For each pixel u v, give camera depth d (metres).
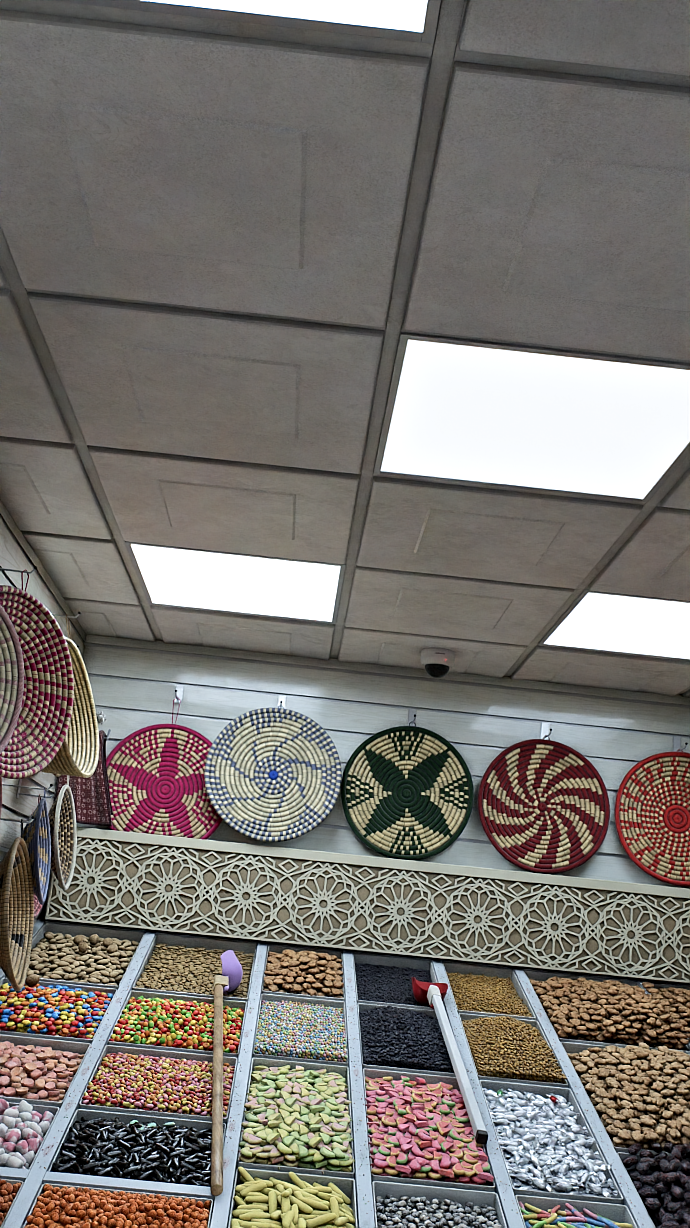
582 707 4.003
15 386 2.175
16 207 1.623
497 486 2.437
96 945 3.566
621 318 1.754
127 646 3.989
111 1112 2.482
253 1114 2.525
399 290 1.752
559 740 3.968
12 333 1.972
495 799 3.865
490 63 1.293
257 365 2.007
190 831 3.789
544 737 3.954
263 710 3.857
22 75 1.371
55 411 2.259
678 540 2.614
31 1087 2.556
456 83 1.310
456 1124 2.559
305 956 3.449
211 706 3.946
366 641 3.729
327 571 3.090
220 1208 2.150
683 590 2.940
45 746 2.651
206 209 1.589
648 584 2.924
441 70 1.309
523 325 1.795
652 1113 2.673
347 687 3.985
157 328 1.914
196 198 1.567
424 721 3.965
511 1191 2.321
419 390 2.050
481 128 1.379
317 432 2.248
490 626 3.426
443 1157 2.382
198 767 3.863
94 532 2.941
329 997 3.289
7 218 1.648
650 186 1.454
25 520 2.910
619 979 3.712
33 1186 2.158
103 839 3.724
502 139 1.397
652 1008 3.293
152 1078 2.637
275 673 3.987
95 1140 2.336
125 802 3.814
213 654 3.995
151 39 1.290
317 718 3.951
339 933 3.683
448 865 3.749
